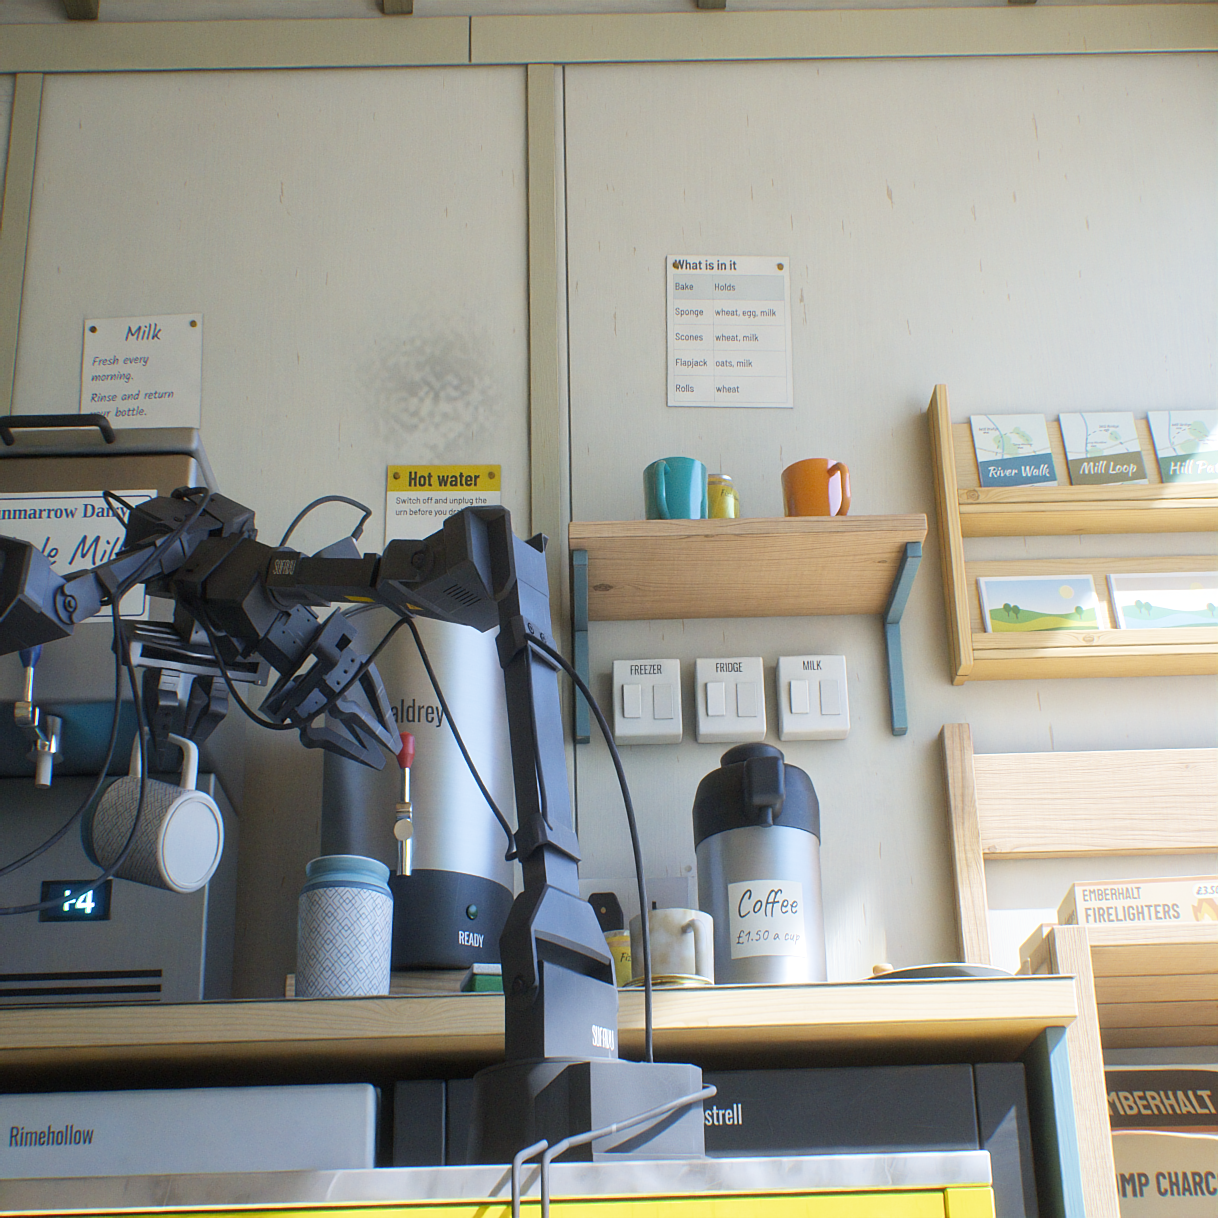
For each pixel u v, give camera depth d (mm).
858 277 2434
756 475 2334
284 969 2114
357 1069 1575
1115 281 2437
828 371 2386
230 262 2430
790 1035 1510
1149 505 2257
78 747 1931
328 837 1919
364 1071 1583
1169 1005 1901
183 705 1843
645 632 2260
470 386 2372
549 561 2281
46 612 1360
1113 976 1789
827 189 2480
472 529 1323
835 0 2587
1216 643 2198
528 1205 949
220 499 1660
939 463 2290
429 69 2538
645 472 2176
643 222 2459
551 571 2277
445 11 2572
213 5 2571
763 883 1907
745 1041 1525
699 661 2211
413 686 1920
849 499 2125
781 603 2231
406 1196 947
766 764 1898
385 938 1593
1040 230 2462
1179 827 2159
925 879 2159
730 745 2212
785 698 2196
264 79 2529
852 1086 1504
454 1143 1485
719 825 1944
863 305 2420
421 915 1839
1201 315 2421
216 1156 1479
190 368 2373
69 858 1967
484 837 1902
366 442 2343
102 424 1887
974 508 2253
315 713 1445
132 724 1879
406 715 1909
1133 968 1757
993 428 2344
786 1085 1503
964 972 1543
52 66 2517
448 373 2378
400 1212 946
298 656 1563
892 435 2355
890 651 2231
